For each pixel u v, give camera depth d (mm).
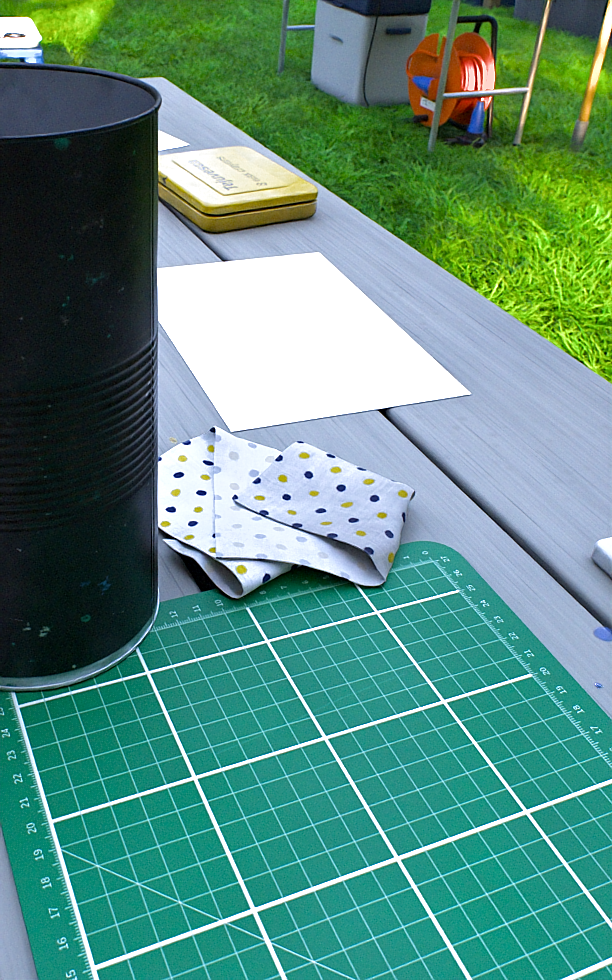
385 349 596
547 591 419
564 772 337
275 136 3332
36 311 280
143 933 283
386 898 295
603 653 390
